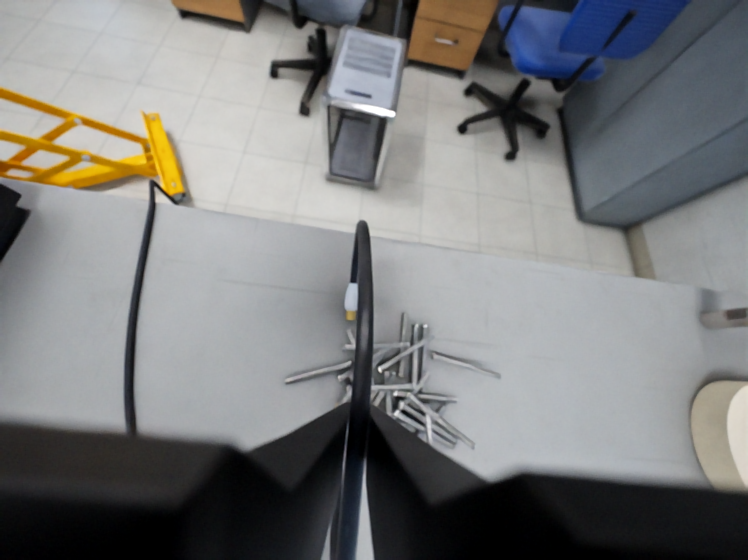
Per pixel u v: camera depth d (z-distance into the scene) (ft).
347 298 0.713
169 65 4.916
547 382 0.764
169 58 4.969
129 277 0.707
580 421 0.740
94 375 0.627
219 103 4.785
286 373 0.682
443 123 5.356
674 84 3.588
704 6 3.376
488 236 4.621
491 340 0.782
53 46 4.711
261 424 0.639
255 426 0.636
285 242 0.796
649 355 0.834
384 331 0.750
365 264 0.363
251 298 0.731
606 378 0.791
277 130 4.761
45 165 3.991
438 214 4.632
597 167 4.583
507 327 0.802
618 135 4.284
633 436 0.746
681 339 0.868
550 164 5.378
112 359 0.642
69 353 0.635
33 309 0.654
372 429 0.236
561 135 5.700
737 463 0.679
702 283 3.857
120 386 0.627
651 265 4.540
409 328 0.762
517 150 5.027
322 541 0.184
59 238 0.716
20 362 0.616
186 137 4.467
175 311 0.695
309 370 0.691
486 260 0.867
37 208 0.734
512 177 5.132
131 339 0.650
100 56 4.775
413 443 0.187
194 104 4.706
